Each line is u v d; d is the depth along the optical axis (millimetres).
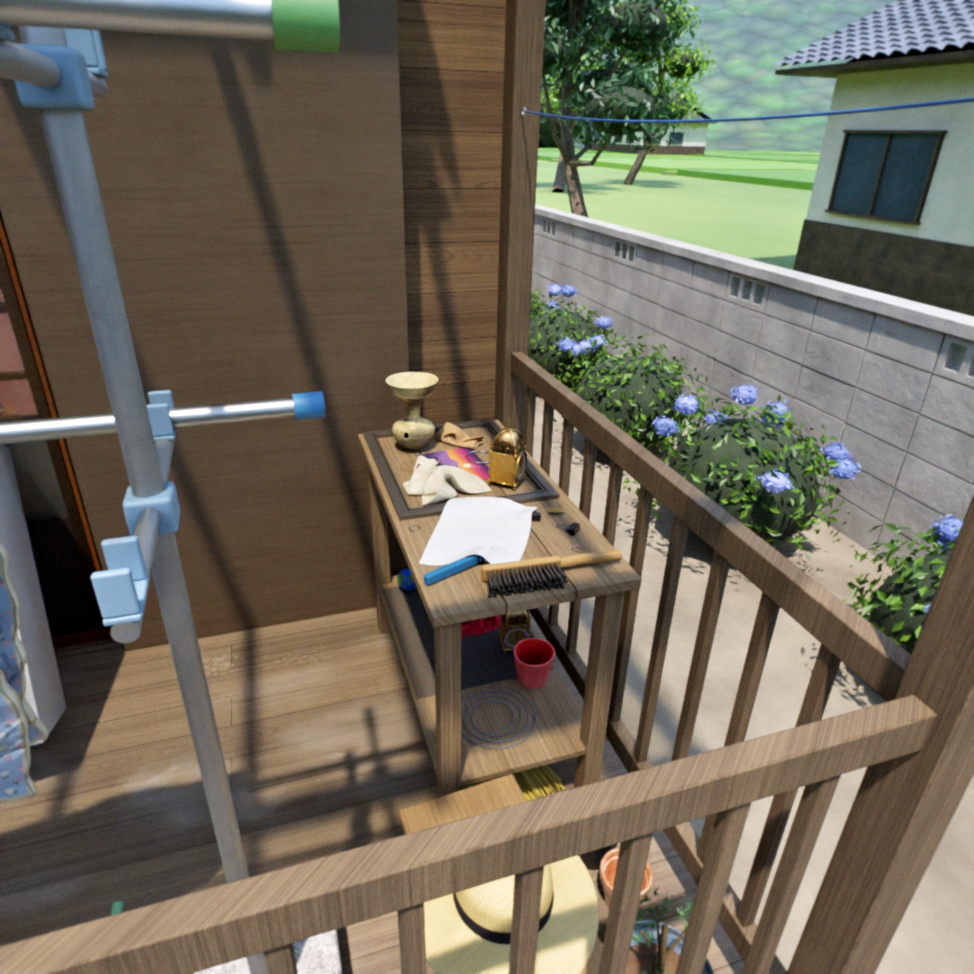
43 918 1458
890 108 799
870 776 926
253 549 2179
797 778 776
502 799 1462
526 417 2075
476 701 1766
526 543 1509
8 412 1924
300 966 1274
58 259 1672
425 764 1832
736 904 1353
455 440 1978
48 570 2157
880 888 935
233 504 2092
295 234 1813
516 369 2088
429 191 2008
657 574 3440
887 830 910
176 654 815
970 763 847
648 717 1586
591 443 1687
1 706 915
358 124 1746
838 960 1031
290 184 1757
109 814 1680
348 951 1412
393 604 2117
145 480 710
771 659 2897
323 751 1863
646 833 729
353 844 1623
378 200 1840
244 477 2065
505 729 1686
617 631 1482
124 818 1671
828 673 1022
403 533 1536
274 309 1880
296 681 2096
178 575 775
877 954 1035
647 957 1349
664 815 724
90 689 2049
